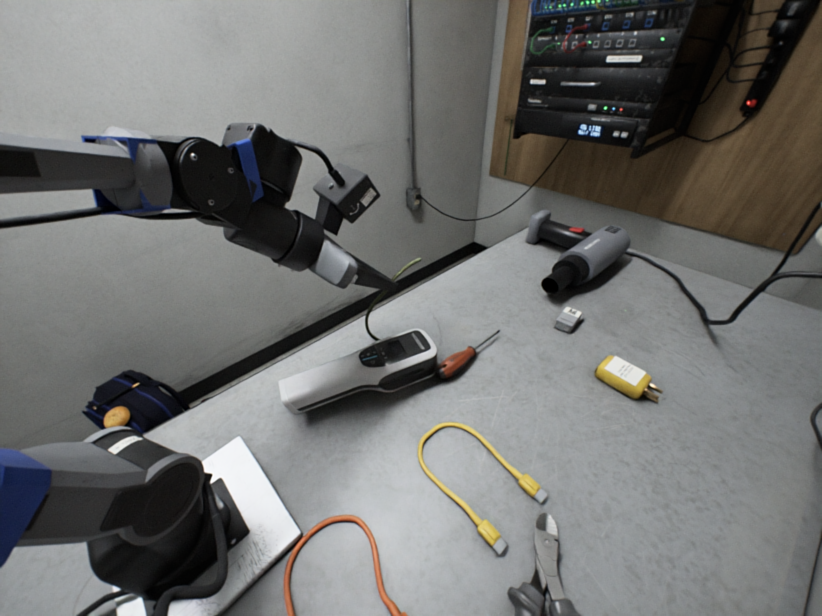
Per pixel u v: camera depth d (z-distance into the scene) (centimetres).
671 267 68.1
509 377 48.5
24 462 19.1
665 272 66.7
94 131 97.3
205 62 105.9
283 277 160.0
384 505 36.0
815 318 54.4
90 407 114.8
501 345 53.6
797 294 126.5
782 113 110.2
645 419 42.2
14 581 32.5
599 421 42.3
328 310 188.3
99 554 25.8
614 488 36.1
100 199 23.3
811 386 44.5
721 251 139.3
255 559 32.0
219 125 115.9
